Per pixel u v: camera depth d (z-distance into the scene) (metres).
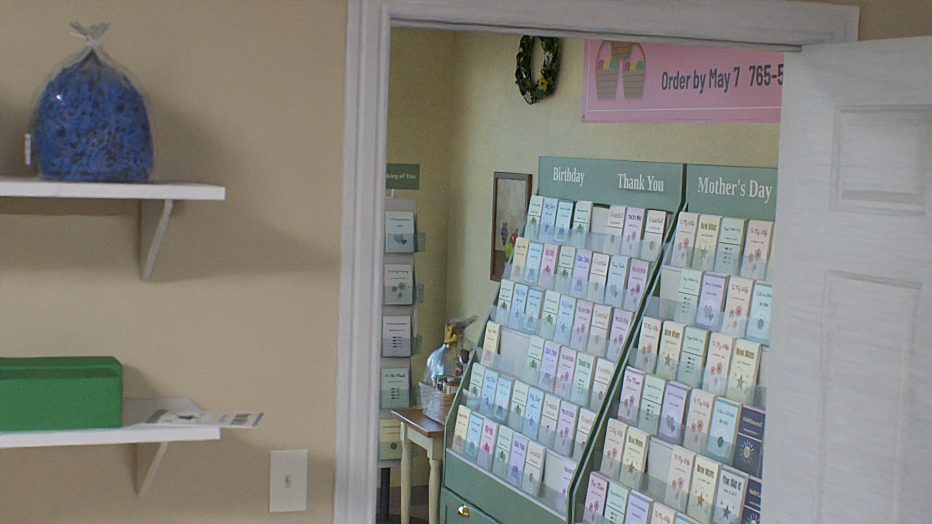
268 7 2.595
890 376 2.736
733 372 4.435
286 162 2.632
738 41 2.973
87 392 2.283
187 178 2.570
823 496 2.934
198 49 2.557
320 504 2.712
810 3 2.975
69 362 2.429
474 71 7.050
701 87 5.063
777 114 4.627
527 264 6.018
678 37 2.923
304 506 2.695
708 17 2.896
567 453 5.218
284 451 2.672
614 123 5.682
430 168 7.311
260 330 2.642
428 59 7.257
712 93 4.995
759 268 4.511
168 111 2.548
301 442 2.689
